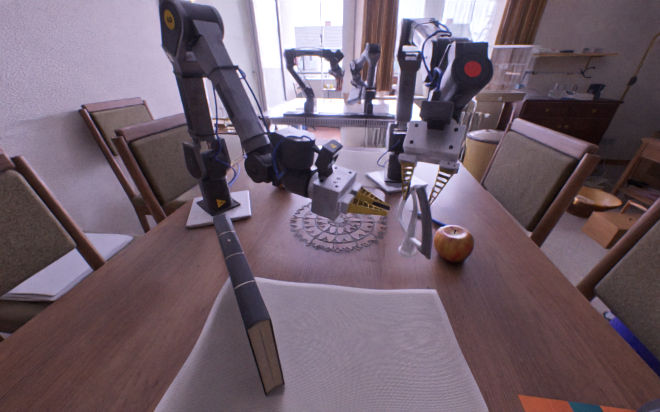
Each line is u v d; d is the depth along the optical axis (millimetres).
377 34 2605
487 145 2274
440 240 473
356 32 2765
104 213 1325
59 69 1095
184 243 540
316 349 339
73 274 819
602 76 2693
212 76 434
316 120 1807
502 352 336
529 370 316
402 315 384
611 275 470
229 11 2365
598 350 338
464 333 360
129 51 1408
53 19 1063
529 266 480
